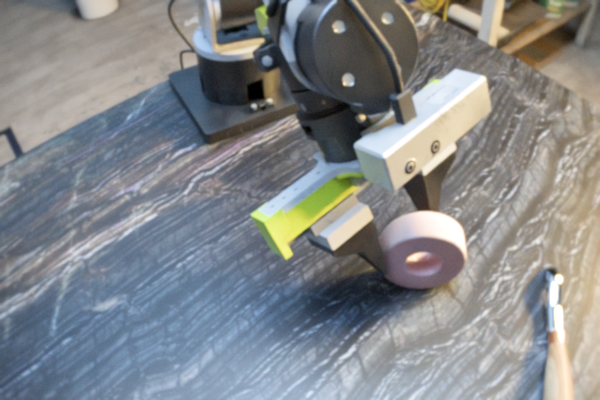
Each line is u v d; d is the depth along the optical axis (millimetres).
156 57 2041
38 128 1760
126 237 483
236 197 515
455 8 1688
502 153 550
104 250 473
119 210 507
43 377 381
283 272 453
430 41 714
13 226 495
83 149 574
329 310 426
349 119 338
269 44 343
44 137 1721
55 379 380
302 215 358
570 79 1897
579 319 405
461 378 378
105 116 615
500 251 460
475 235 474
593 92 1839
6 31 2371
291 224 355
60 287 443
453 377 379
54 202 517
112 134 590
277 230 349
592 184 515
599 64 1989
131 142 578
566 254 453
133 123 602
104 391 375
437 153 295
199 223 493
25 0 2640
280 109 586
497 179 523
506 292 429
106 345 404
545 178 523
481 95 301
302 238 478
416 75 653
